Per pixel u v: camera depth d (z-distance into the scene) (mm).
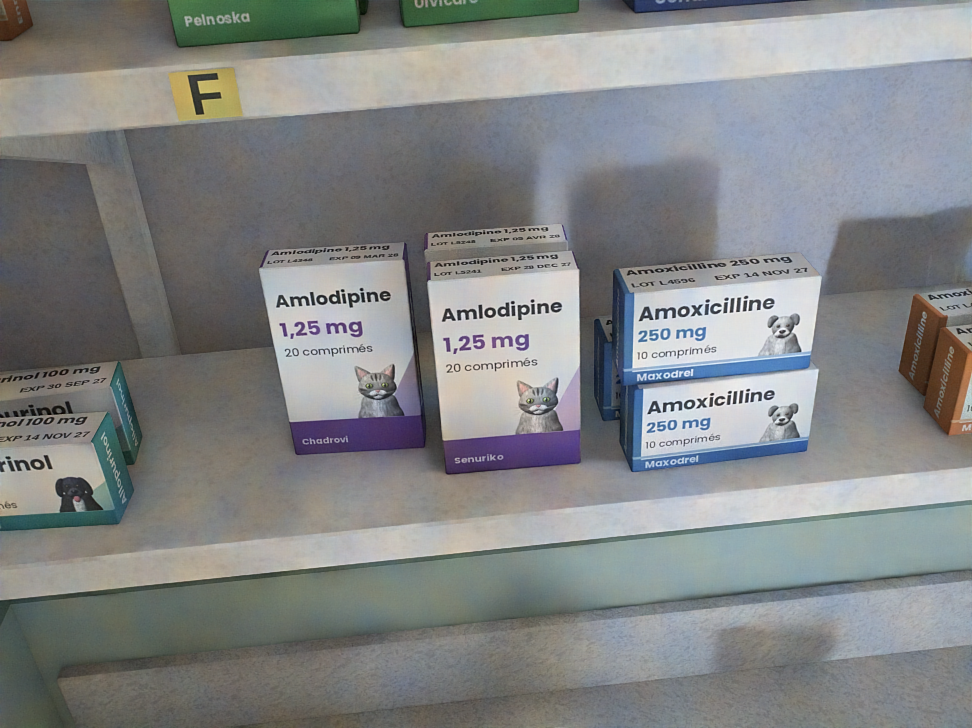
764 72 374
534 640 805
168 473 526
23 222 599
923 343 539
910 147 625
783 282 455
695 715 812
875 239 658
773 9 377
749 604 808
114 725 813
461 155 601
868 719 799
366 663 801
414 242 629
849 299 648
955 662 843
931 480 492
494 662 814
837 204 641
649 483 495
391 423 522
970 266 675
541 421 495
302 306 484
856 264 666
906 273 674
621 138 604
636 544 784
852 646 844
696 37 365
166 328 627
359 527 479
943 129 620
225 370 616
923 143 624
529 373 480
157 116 362
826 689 827
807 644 837
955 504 792
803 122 609
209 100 360
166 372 618
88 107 358
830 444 514
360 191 607
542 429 498
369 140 591
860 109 608
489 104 586
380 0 438
